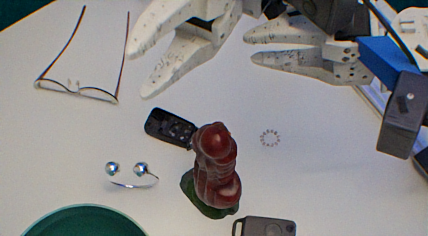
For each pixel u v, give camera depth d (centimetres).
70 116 56.9
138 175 47.7
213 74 57.8
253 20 60.1
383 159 53.8
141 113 56.6
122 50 59.4
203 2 25.6
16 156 55.7
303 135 55.0
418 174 53.2
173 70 29.1
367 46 27.2
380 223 51.7
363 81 33.3
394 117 24.6
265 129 55.4
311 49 33.7
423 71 28.0
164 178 54.1
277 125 55.5
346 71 31.0
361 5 28.6
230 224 52.3
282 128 55.4
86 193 54.0
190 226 52.4
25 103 57.8
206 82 57.5
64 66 59.1
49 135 56.3
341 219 52.0
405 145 25.9
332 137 54.8
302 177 53.6
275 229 50.4
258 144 54.9
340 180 53.3
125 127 56.2
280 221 50.6
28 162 55.4
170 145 55.3
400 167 53.5
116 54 59.3
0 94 58.4
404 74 25.0
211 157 39.3
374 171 53.5
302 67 33.6
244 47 58.8
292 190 53.2
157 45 59.4
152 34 24.1
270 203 52.8
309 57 33.6
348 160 54.0
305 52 33.8
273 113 56.0
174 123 55.9
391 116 24.7
